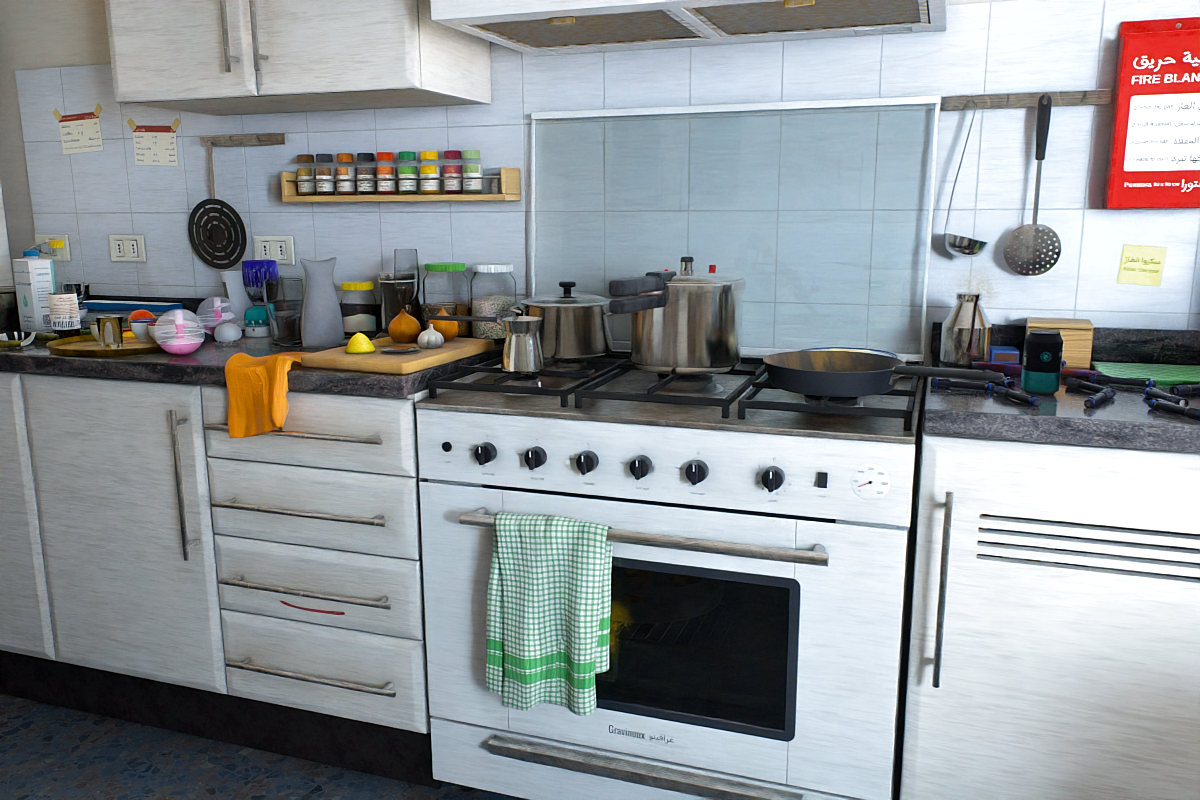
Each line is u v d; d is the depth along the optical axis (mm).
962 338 1873
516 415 1748
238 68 2099
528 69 2241
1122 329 1910
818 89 2035
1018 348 1981
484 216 2350
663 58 2132
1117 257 1907
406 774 2062
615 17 1792
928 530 1542
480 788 1938
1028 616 1515
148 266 2729
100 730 2285
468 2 1758
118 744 2225
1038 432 1439
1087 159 1892
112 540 2153
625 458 1697
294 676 1998
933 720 1598
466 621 1870
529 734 1871
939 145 1977
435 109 2340
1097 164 1888
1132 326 1922
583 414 1704
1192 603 1431
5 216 2884
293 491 1956
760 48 2059
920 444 2111
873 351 1993
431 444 1827
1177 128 1777
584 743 1832
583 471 1693
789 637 1649
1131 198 1823
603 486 1722
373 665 1972
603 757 1816
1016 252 1926
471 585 1850
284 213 2542
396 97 2143
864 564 1583
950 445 1507
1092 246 1918
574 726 1832
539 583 1704
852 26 1892
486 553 1825
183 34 2130
